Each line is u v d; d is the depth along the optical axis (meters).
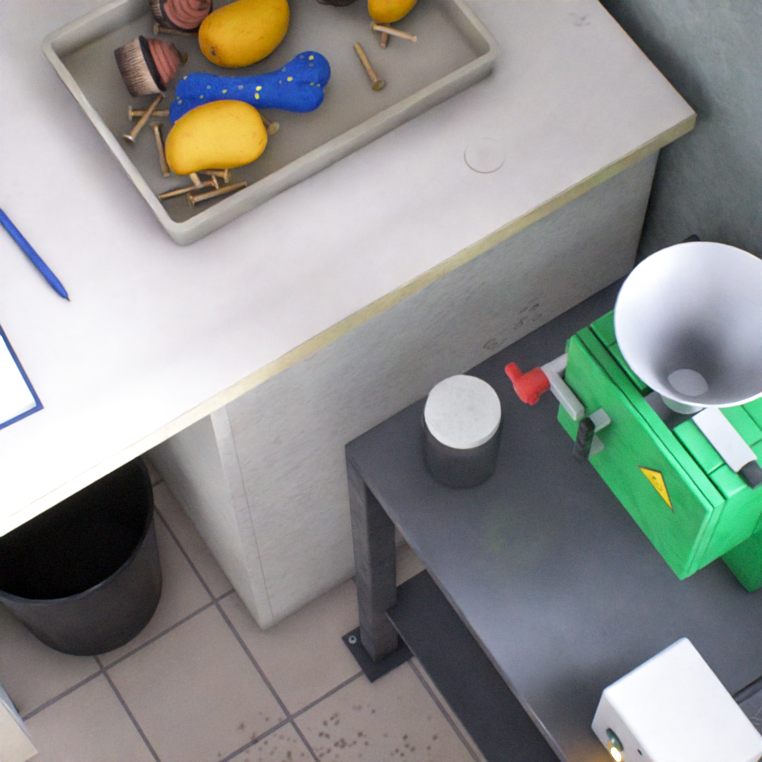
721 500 1.563
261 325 1.879
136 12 2.027
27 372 1.860
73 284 1.903
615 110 1.986
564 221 2.117
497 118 1.984
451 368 2.277
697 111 2.044
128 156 1.964
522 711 2.399
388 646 2.613
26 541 2.696
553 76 2.006
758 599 1.929
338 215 1.934
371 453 2.006
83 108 1.943
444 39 2.024
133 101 1.994
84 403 1.844
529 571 1.945
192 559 2.723
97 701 2.632
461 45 2.021
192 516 2.687
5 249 1.922
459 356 2.261
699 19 1.930
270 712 2.622
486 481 1.990
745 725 1.735
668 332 1.563
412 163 1.961
